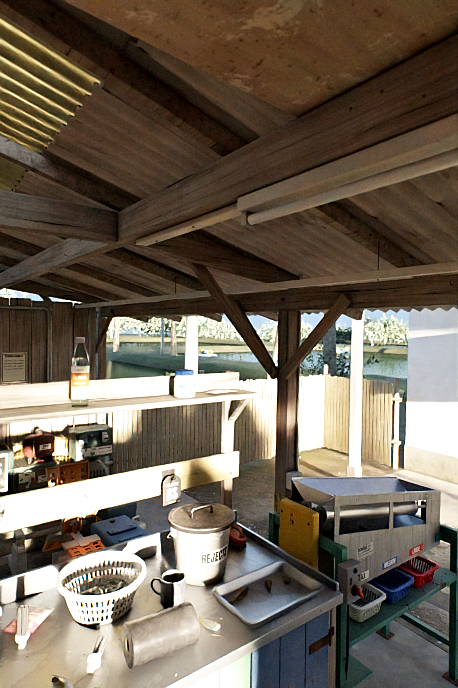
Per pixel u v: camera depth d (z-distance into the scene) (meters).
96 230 1.738
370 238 1.611
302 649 1.516
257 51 0.776
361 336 5.073
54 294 4.372
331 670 1.638
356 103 0.852
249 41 0.752
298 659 1.506
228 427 2.094
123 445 4.827
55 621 1.447
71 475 2.216
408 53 0.763
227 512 1.760
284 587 1.643
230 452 2.093
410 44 0.741
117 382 1.743
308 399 6.536
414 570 2.323
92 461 4.026
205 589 1.627
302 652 1.517
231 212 1.240
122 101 1.229
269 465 5.905
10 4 0.897
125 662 1.275
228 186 1.184
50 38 0.956
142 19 0.716
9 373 4.108
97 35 1.019
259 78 0.852
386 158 0.806
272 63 0.806
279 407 2.402
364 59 0.783
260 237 1.991
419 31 0.711
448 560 3.546
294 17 0.693
